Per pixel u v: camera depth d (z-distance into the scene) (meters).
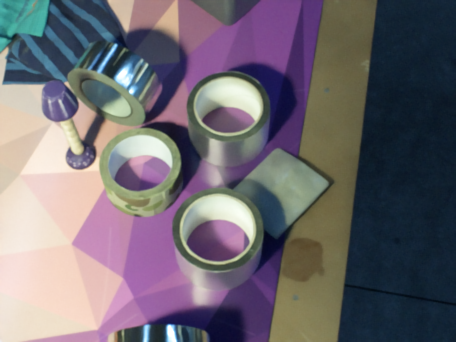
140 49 1.104
